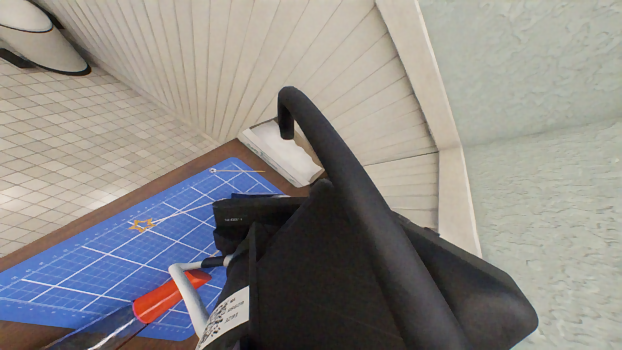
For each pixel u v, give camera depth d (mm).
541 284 134
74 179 633
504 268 154
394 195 332
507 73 216
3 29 479
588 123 224
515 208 190
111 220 201
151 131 812
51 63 604
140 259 212
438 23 204
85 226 189
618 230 134
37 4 508
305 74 342
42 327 162
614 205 147
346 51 274
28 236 550
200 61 439
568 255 139
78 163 646
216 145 996
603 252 130
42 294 163
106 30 495
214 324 50
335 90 344
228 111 603
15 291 154
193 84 548
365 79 301
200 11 320
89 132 678
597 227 142
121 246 203
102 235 194
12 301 153
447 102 268
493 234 181
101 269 190
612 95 195
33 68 615
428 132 338
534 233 162
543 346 112
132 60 579
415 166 372
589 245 137
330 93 356
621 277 117
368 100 333
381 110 340
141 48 498
